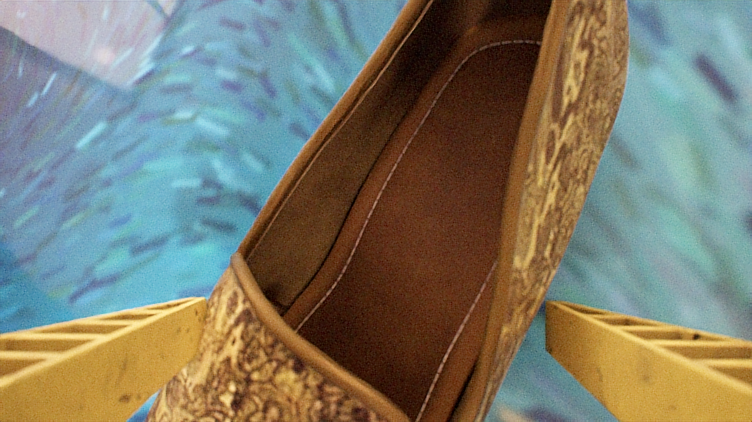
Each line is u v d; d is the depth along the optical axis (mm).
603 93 100
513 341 97
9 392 51
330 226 147
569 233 108
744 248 118
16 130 268
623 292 127
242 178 191
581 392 126
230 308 99
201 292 187
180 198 203
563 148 95
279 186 114
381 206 141
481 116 134
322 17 192
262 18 206
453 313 127
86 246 221
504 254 86
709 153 126
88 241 221
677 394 62
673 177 128
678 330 81
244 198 188
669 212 127
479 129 133
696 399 58
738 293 117
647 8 141
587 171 106
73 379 62
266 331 87
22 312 230
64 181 239
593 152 105
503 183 127
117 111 234
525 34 134
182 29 227
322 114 182
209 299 113
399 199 139
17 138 266
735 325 116
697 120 129
